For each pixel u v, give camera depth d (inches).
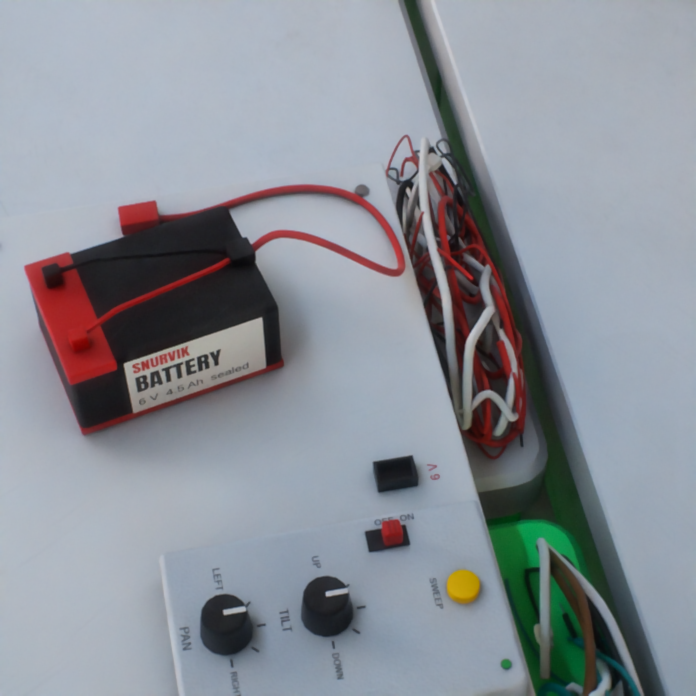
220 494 29.27
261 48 39.71
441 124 38.32
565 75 37.96
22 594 28.09
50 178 37.20
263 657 26.40
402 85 38.92
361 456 29.73
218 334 29.33
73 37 39.99
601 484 31.29
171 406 30.42
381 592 27.09
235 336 29.57
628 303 33.92
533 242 34.93
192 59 39.50
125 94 38.80
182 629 26.71
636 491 31.19
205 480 29.44
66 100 38.69
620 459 31.62
